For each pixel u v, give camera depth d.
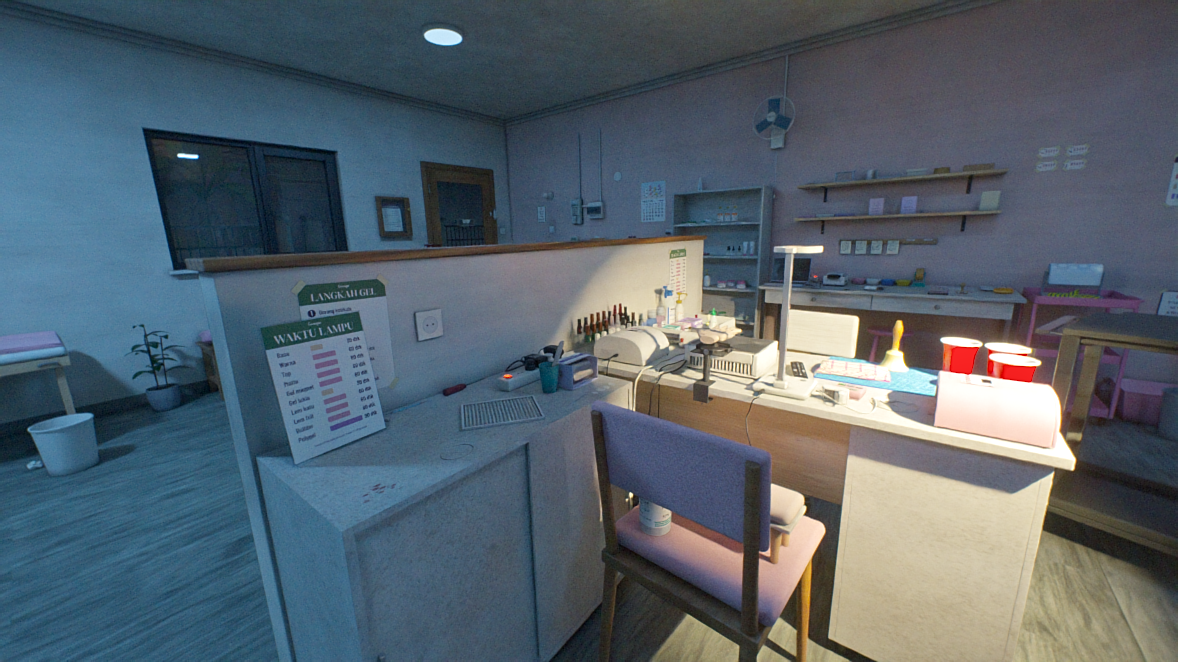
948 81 3.177
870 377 1.354
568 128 5.313
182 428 3.007
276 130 3.937
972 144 3.158
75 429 2.430
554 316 1.736
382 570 0.815
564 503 1.204
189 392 3.662
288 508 0.897
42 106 2.913
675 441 0.898
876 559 1.169
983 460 0.994
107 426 3.075
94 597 1.577
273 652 1.346
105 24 3.055
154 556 1.776
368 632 0.782
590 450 1.275
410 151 4.939
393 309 1.208
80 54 3.015
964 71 3.116
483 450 0.986
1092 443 2.467
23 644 1.397
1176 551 1.448
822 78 3.642
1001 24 2.966
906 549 1.121
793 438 1.389
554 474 1.156
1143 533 1.512
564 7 3.009
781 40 3.634
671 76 4.370
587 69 4.157
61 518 2.043
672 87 4.434
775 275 3.847
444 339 1.348
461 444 1.016
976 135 3.137
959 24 3.090
